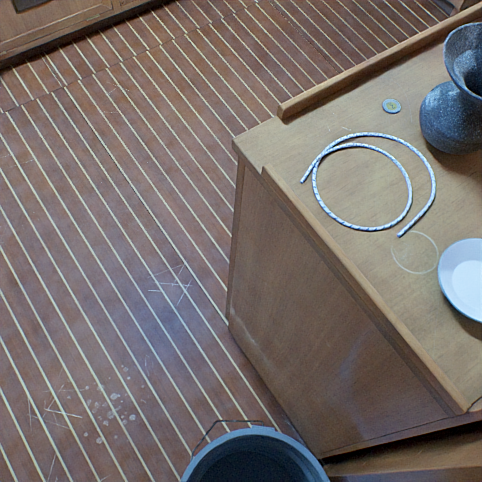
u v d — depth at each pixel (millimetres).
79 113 1755
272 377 1269
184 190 1644
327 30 1995
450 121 635
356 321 656
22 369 1374
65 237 1550
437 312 592
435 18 2058
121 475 1275
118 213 1595
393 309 591
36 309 1448
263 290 945
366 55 1948
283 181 633
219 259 1546
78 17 1792
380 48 1968
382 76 748
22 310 1444
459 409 531
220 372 1399
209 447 1033
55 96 1781
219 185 1660
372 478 795
